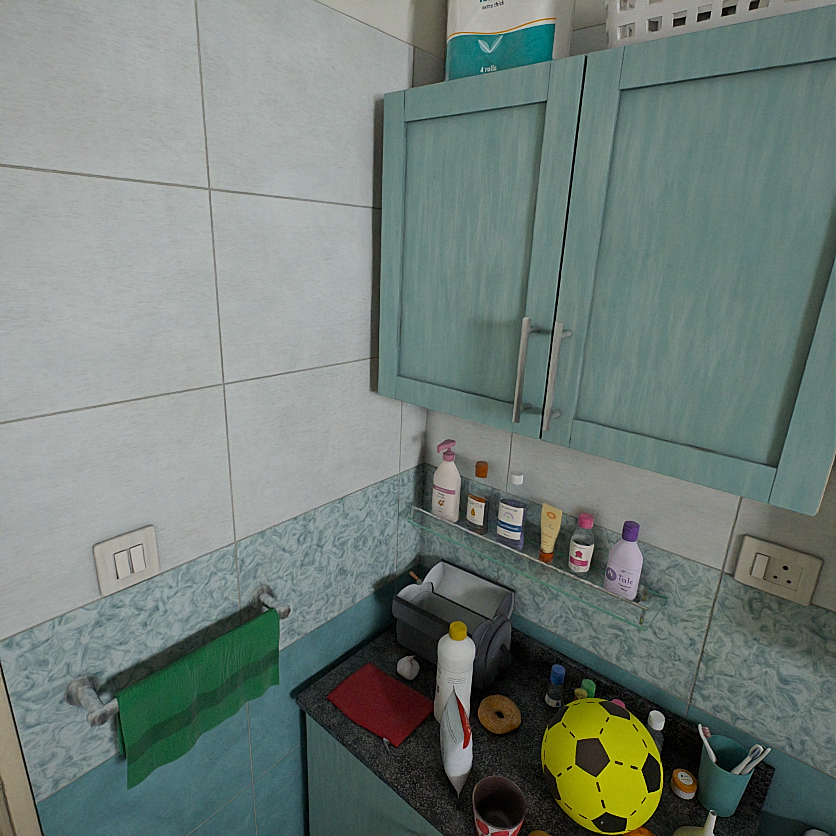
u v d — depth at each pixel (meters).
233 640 0.927
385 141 0.969
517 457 1.189
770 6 0.599
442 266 0.955
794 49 0.581
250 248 0.868
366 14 0.937
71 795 0.853
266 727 1.160
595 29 0.904
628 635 1.103
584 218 0.766
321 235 0.969
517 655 1.288
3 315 0.643
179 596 0.918
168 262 0.775
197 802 1.059
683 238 0.696
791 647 0.908
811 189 0.603
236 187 0.826
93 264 0.703
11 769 0.778
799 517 0.860
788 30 0.581
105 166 0.687
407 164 0.957
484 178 0.864
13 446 0.682
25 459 0.695
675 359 0.734
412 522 1.266
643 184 0.714
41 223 0.650
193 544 0.916
